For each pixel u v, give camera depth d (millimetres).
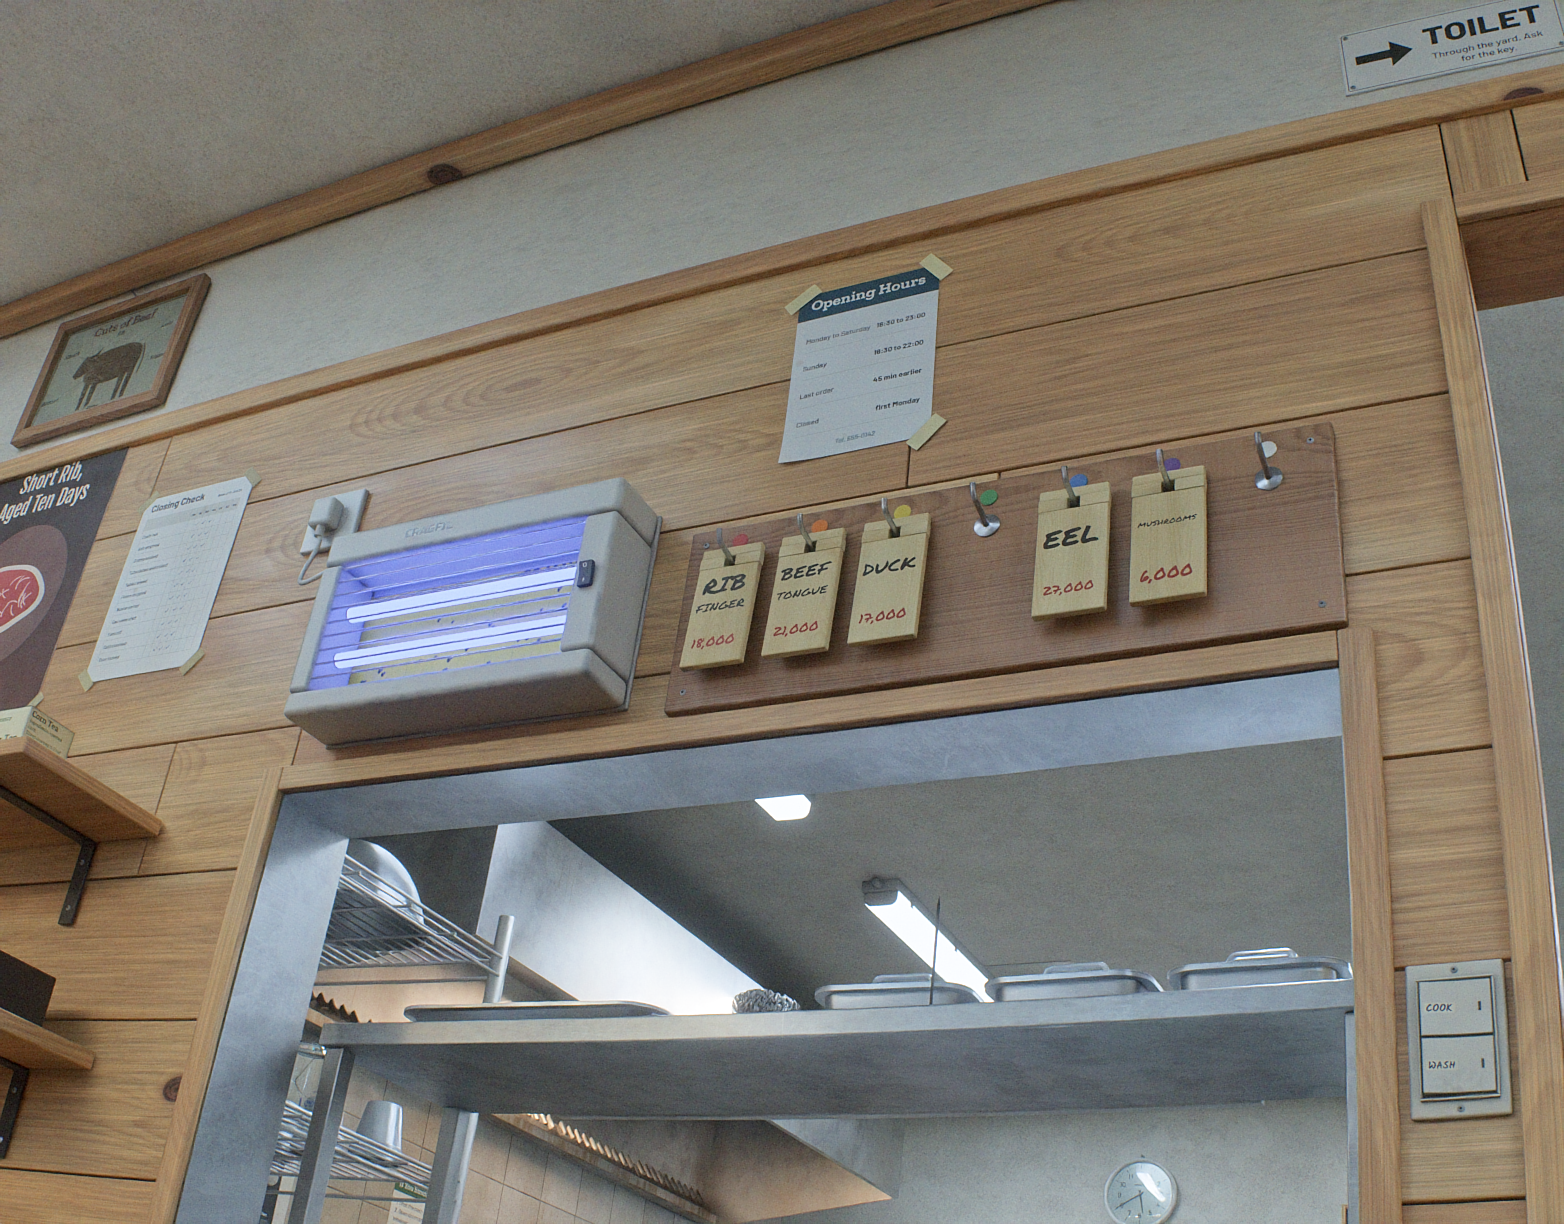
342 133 2379
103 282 2660
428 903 3746
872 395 1781
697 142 2170
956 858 4338
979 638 1543
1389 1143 1151
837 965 5148
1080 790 3917
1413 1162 1147
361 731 1830
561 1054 1759
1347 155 1658
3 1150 1786
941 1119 6218
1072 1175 5876
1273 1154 5587
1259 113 1747
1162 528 1490
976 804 4046
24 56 2295
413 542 1868
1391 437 1467
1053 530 1546
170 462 2349
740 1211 5672
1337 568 1409
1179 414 1588
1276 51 1784
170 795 1973
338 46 2235
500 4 2146
